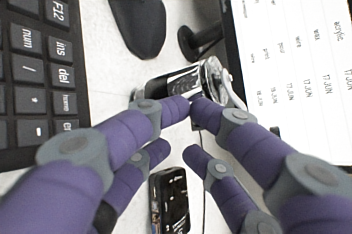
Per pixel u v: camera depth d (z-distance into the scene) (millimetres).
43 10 114
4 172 90
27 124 95
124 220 162
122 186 88
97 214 73
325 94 163
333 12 158
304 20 173
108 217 76
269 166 57
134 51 201
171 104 90
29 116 100
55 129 106
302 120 175
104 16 178
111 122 65
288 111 183
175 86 144
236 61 220
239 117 79
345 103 154
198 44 319
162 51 262
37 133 98
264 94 198
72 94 117
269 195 57
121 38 194
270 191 57
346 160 154
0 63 90
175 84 144
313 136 169
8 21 99
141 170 104
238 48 218
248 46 209
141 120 73
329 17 160
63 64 120
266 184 58
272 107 193
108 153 56
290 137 182
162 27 209
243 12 212
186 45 317
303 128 175
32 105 98
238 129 73
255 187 438
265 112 198
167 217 180
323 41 163
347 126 153
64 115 113
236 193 89
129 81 194
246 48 211
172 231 184
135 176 97
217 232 332
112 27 185
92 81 156
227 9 227
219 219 349
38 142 98
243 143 68
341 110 156
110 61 176
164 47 269
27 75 98
